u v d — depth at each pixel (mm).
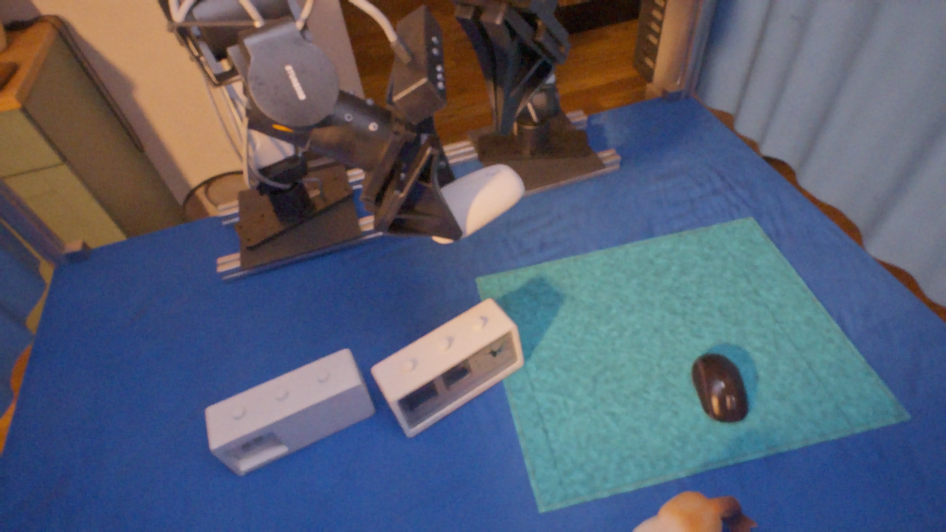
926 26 666
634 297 794
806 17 819
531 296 811
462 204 507
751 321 750
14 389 1664
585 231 894
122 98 1593
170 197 1827
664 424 665
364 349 779
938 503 586
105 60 1509
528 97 521
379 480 653
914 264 774
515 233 905
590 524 601
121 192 1492
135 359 801
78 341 832
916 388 672
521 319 785
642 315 772
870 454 625
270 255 869
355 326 807
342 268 886
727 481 619
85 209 1357
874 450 628
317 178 988
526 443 664
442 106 380
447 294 832
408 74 384
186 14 381
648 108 1105
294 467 673
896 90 727
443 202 466
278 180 817
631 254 848
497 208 516
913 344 711
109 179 1446
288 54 351
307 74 357
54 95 1297
